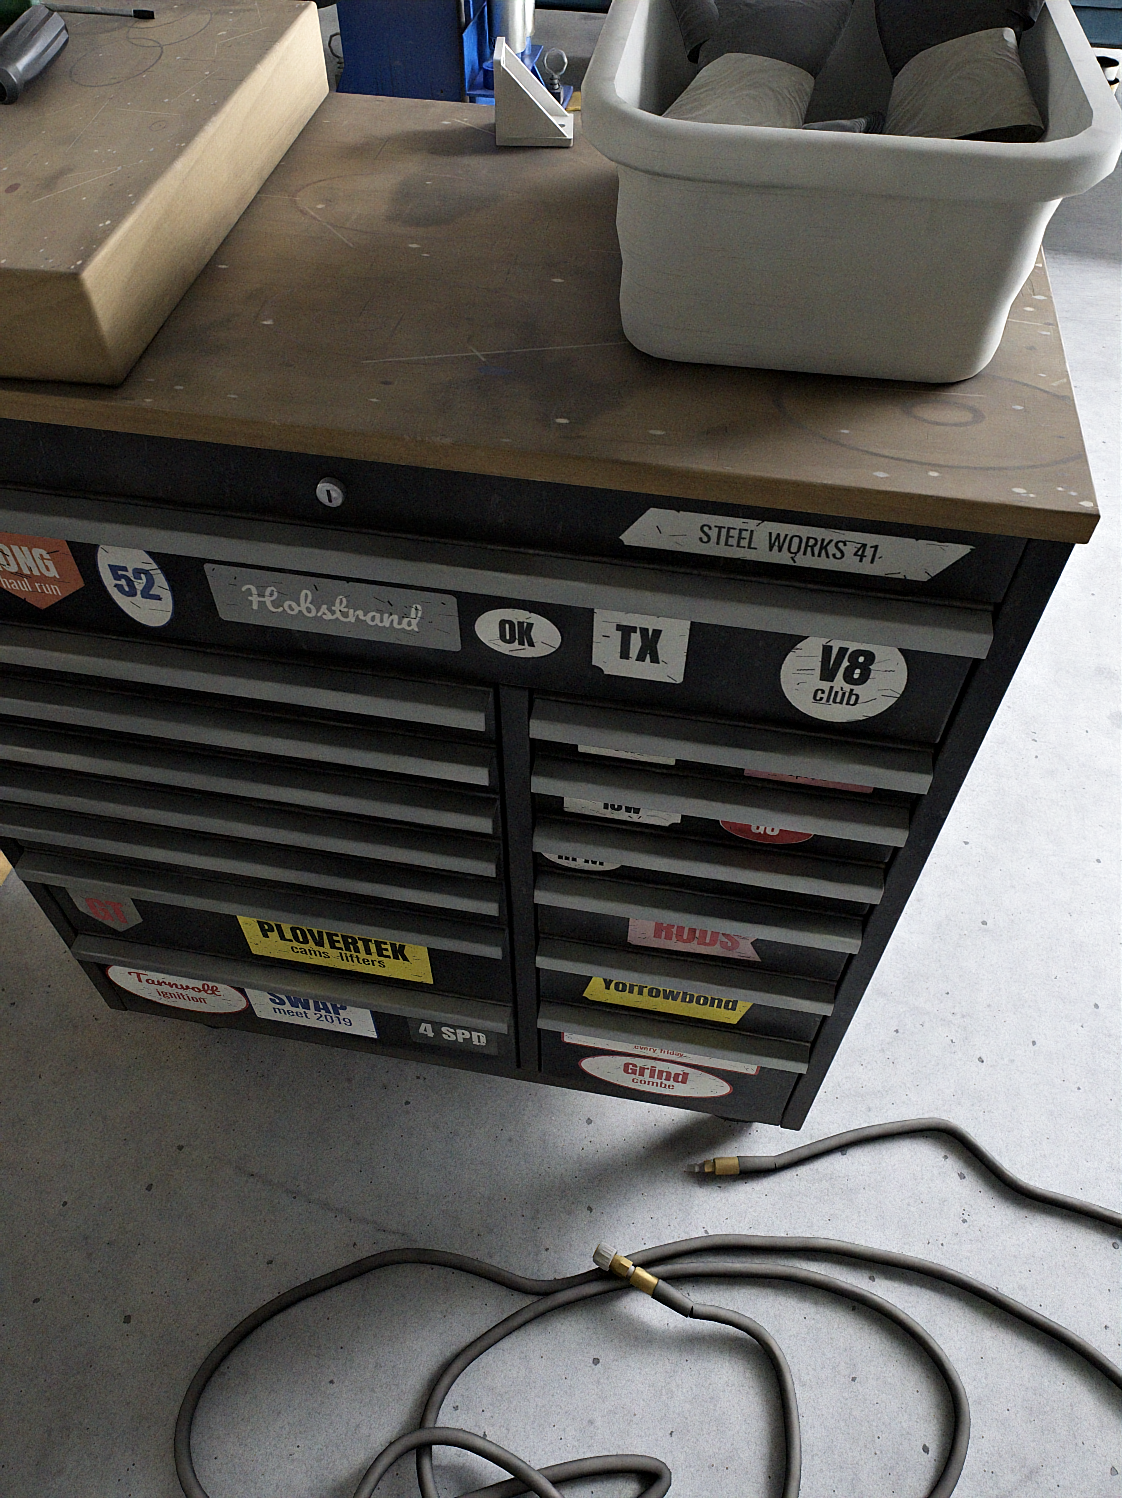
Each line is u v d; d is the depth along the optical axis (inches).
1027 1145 54.77
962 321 23.75
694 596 24.81
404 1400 47.34
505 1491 44.72
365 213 30.50
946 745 28.12
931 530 23.29
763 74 26.06
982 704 26.77
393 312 27.00
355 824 35.72
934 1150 54.57
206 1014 50.43
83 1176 53.37
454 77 81.78
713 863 32.66
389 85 83.03
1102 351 103.95
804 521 23.70
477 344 26.06
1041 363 25.73
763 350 24.86
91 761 34.35
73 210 24.53
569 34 159.83
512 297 27.51
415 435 23.61
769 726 28.88
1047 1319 49.07
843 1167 53.98
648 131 20.94
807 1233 51.96
